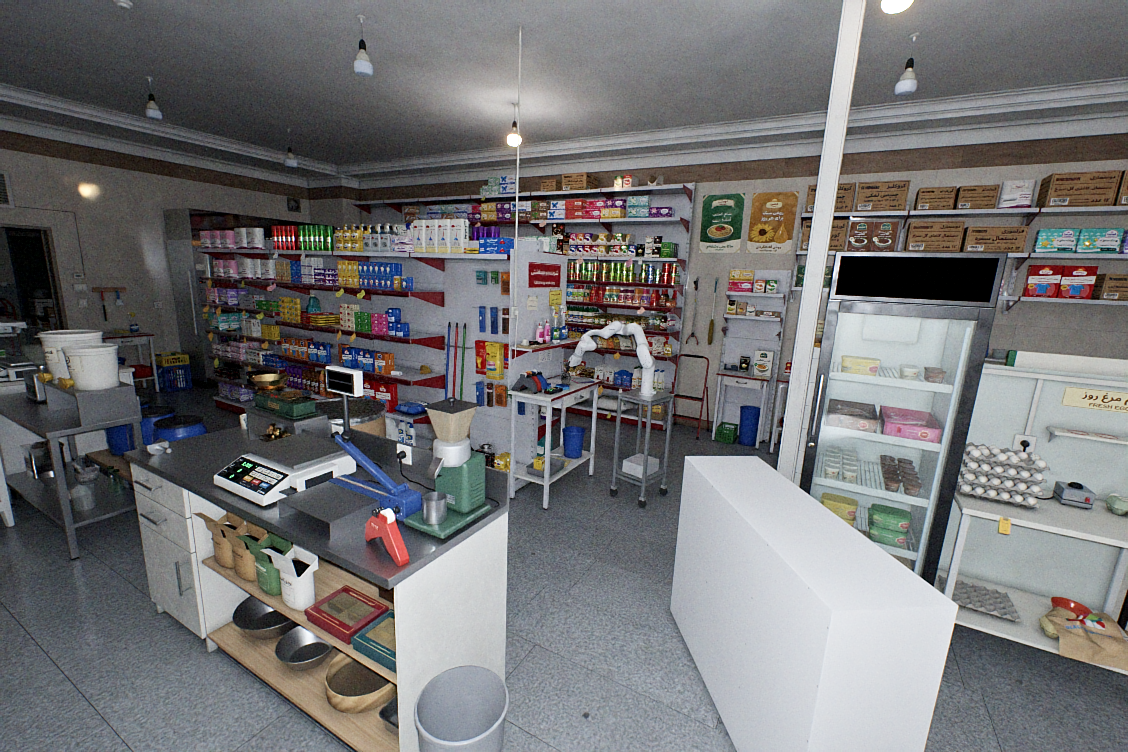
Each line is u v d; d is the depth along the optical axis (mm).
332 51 3744
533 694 2093
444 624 1687
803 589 1475
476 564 1804
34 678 2064
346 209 8146
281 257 5522
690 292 5825
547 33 3322
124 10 3262
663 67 3771
